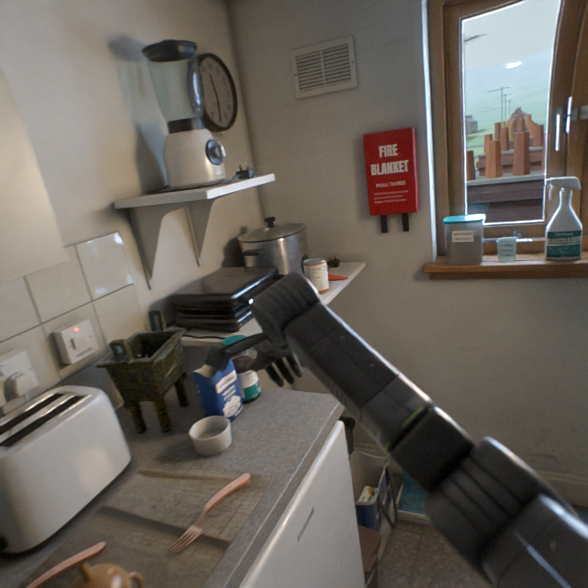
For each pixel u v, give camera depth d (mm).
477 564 355
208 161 1274
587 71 1426
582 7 1406
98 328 1191
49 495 804
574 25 1429
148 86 1344
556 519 304
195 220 1511
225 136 1701
